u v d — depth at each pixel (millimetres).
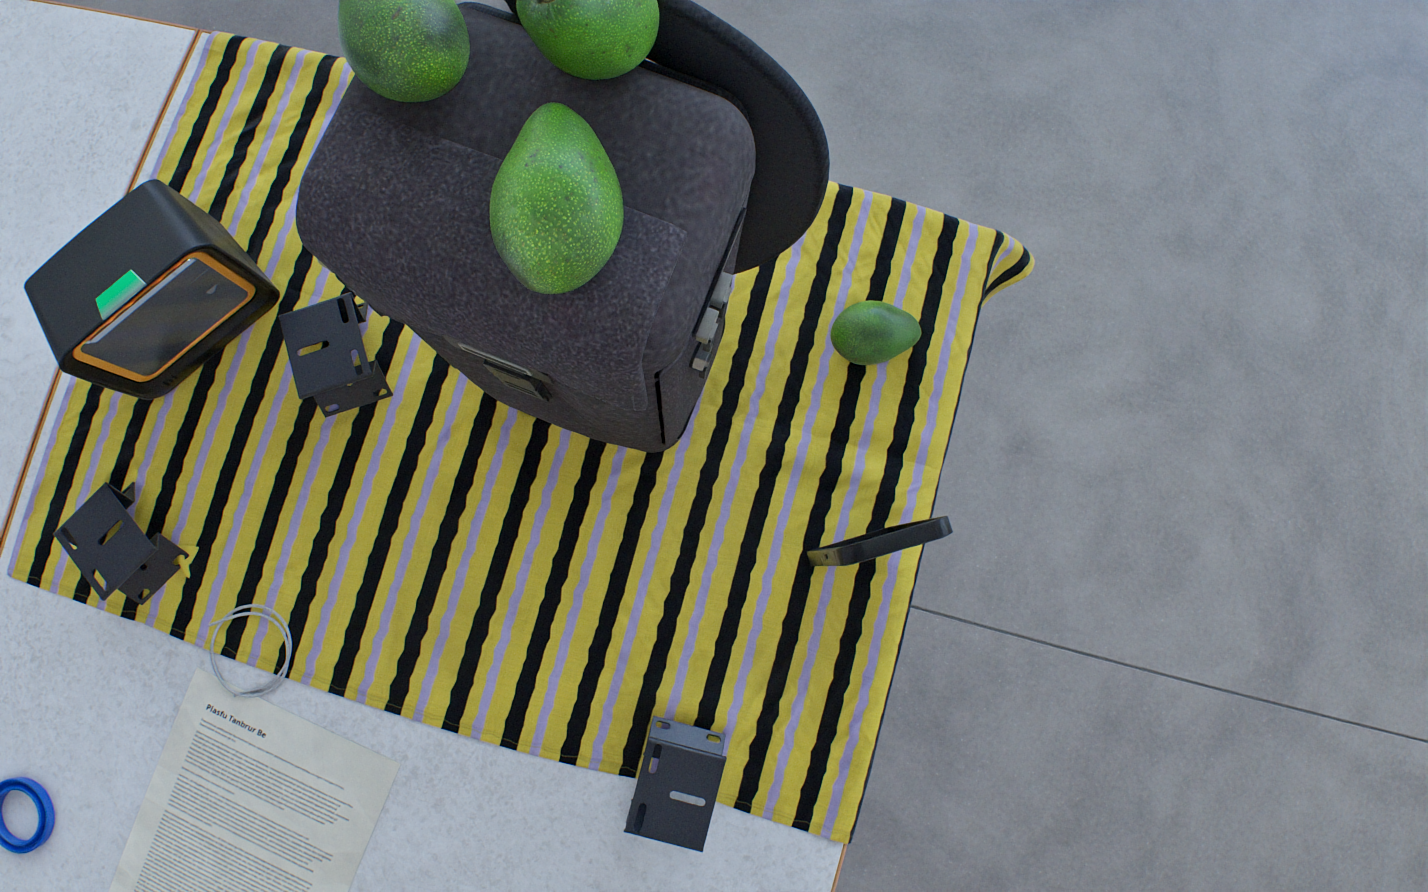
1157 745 1581
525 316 399
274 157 806
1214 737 1586
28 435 760
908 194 1724
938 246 811
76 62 817
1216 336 1702
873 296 803
